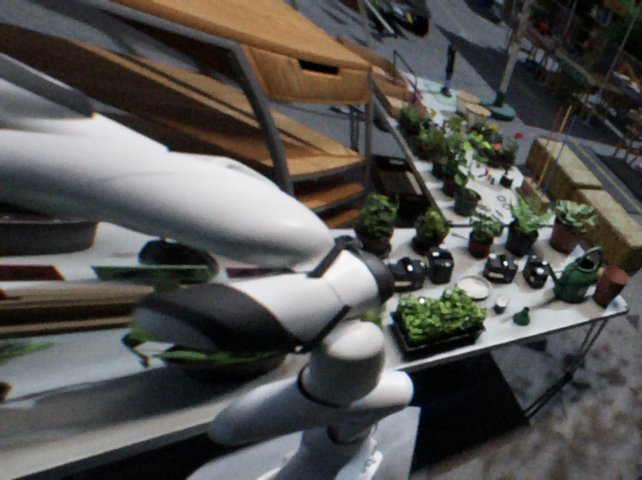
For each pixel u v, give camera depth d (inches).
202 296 20.87
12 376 36.50
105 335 38.69
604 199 145.68
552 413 81.61
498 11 428.76
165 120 69.14
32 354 37.42
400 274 49.99
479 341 52.81
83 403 35.72
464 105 100.56
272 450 39.05
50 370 36.86
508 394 79.73
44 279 37.13
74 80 68.95
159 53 108.38
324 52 68.05
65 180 21.82
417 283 52.73
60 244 41.99
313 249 22.81
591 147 226.74
